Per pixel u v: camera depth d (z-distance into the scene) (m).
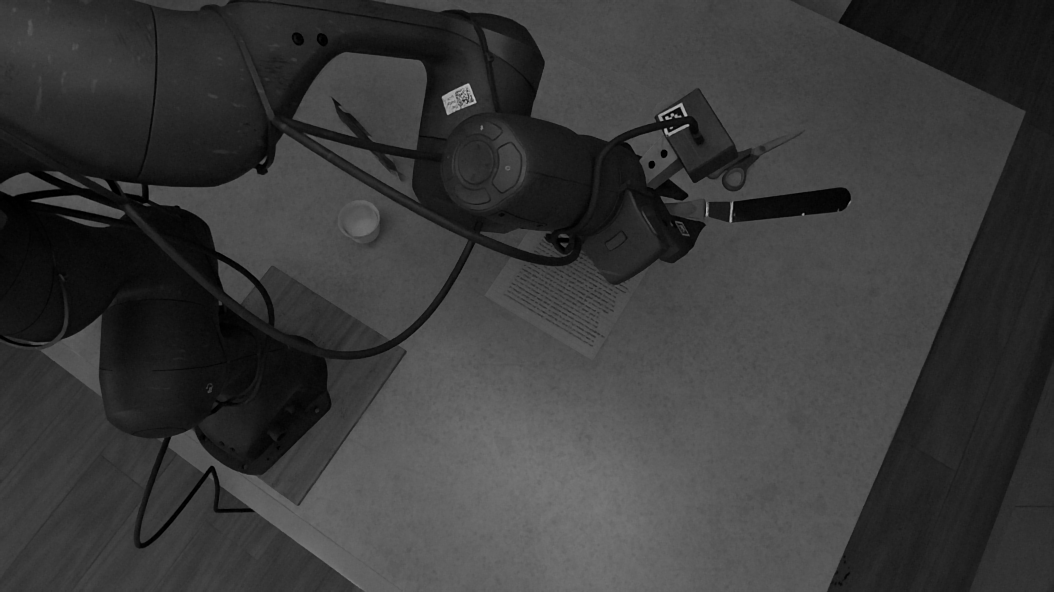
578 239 0.531
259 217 1.066
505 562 0.887
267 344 0.711
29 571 1.566
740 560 0.886
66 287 0.486
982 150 1.106
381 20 0.436
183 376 0.597
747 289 1.021
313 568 1.570
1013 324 1.776
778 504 0.911
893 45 2.100
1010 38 2.112
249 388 0.772
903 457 1.655
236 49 0.367
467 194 0.444
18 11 0.299
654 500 0.914
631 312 1.008
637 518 0.906
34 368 1.741
